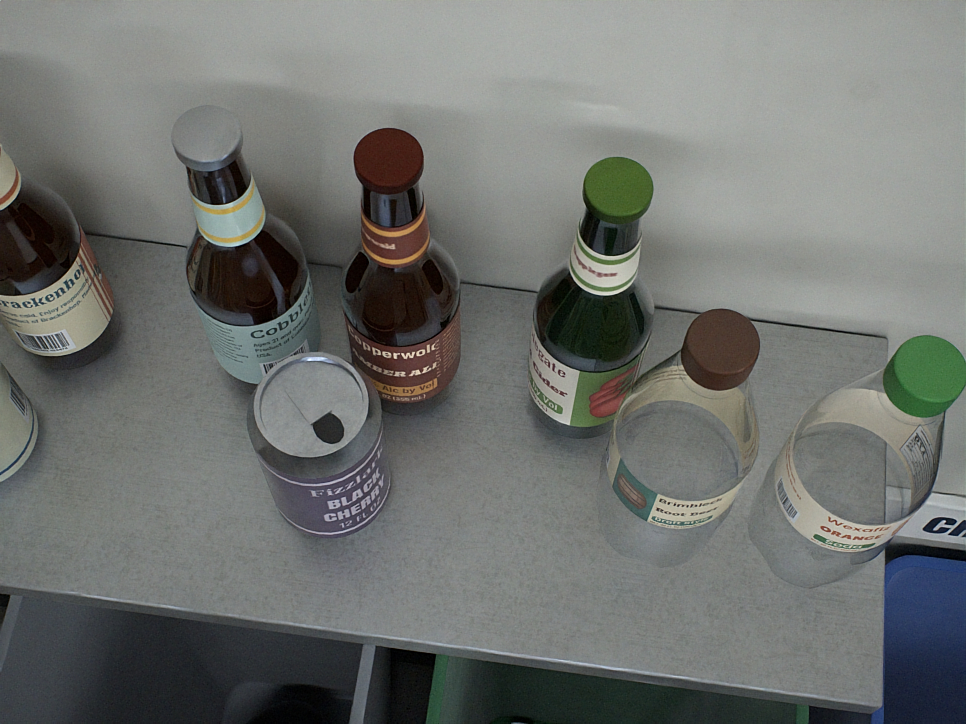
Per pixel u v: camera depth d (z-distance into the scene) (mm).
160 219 812
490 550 759
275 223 686
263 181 756
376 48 634
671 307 827
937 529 1074
